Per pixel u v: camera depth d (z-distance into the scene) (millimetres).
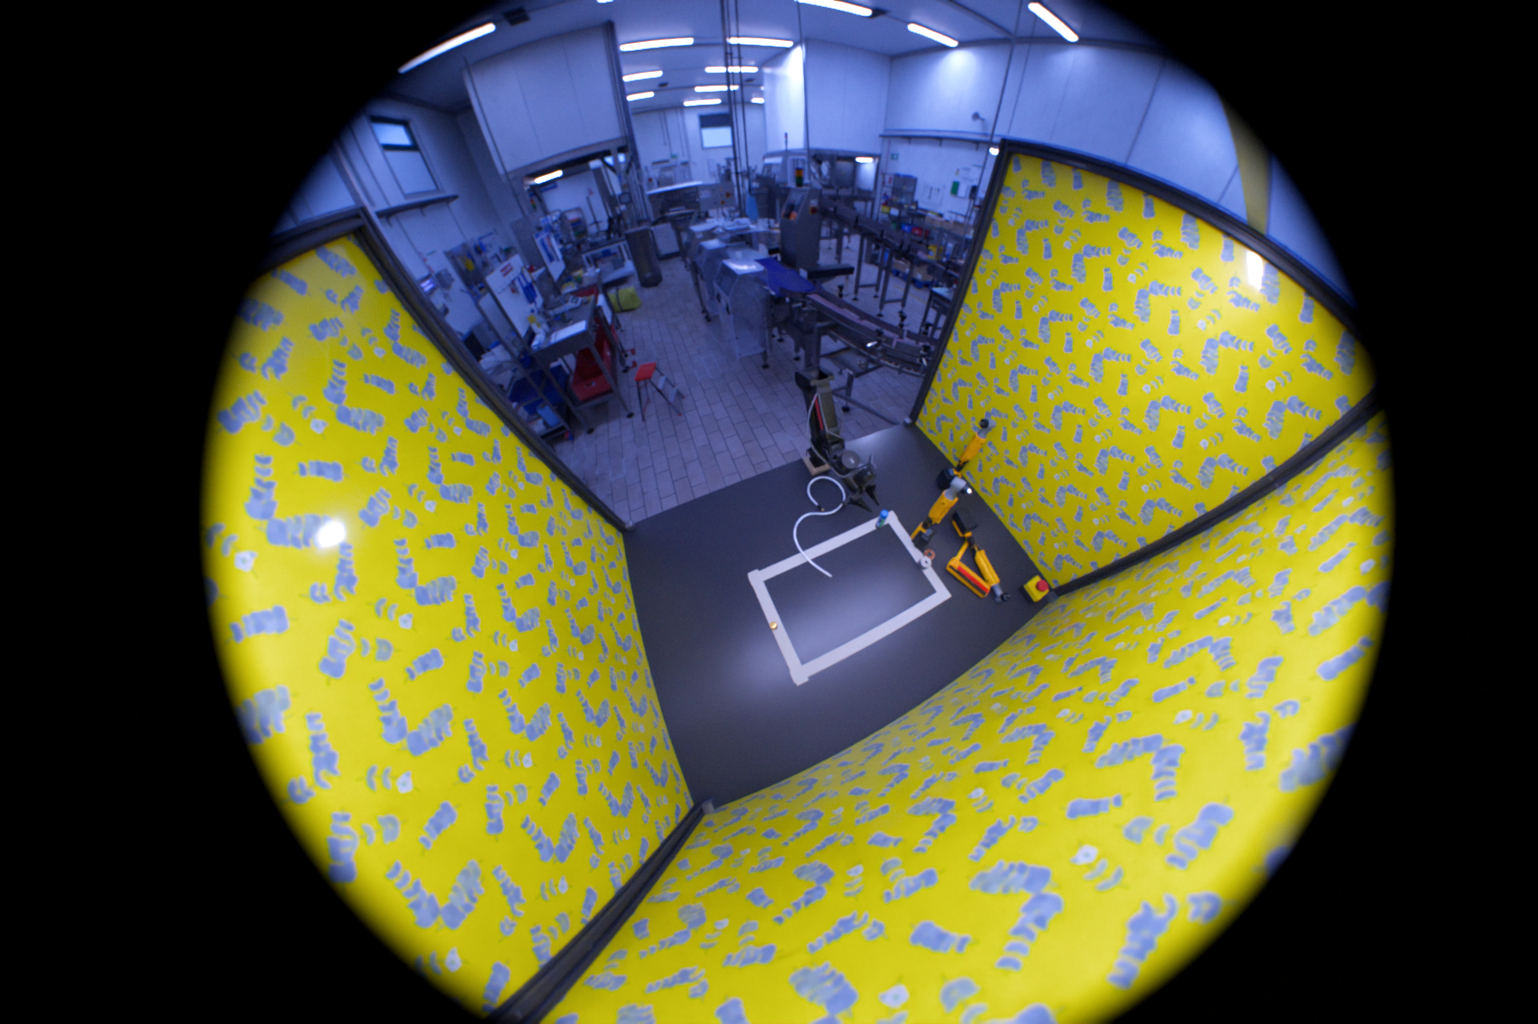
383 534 197
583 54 1683
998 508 1018
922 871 189
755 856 325
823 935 149
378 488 200
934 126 4061
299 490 101
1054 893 98
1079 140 2204
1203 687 152
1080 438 638
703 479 2116
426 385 296
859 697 739
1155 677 223
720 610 868
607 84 2330
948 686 732
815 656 799
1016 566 927
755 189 5660
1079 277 461
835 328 1786
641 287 4543
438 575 264
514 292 1435
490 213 3883
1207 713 127
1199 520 387
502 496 446
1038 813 181
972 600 872
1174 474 434
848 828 322
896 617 853
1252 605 158
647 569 933
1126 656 305
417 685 181
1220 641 172
